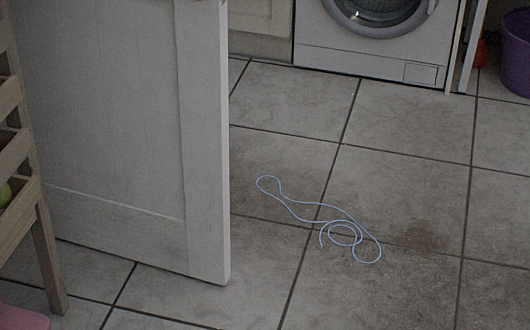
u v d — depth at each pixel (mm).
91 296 2137
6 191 1717
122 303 2121
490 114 2882
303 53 3051
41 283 2171
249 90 2976
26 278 2185
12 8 1839
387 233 2361
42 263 1955
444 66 2923
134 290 2160
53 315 2079
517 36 3085
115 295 2142
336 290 2174
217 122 1817
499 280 2211
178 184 1996
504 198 2500
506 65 2965
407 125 2813
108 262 2242
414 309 2118
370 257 2278
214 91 1766
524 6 3031
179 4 1658
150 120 1898
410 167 2619
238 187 2516
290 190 2513
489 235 2355
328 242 2322
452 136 2765
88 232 2232
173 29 1713
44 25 1836
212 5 1631
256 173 2580
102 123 1962
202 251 2105
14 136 1648
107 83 1876
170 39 1732
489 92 3000
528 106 2933
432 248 2308
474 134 2780
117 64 1829
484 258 2276
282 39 3081
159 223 2100
